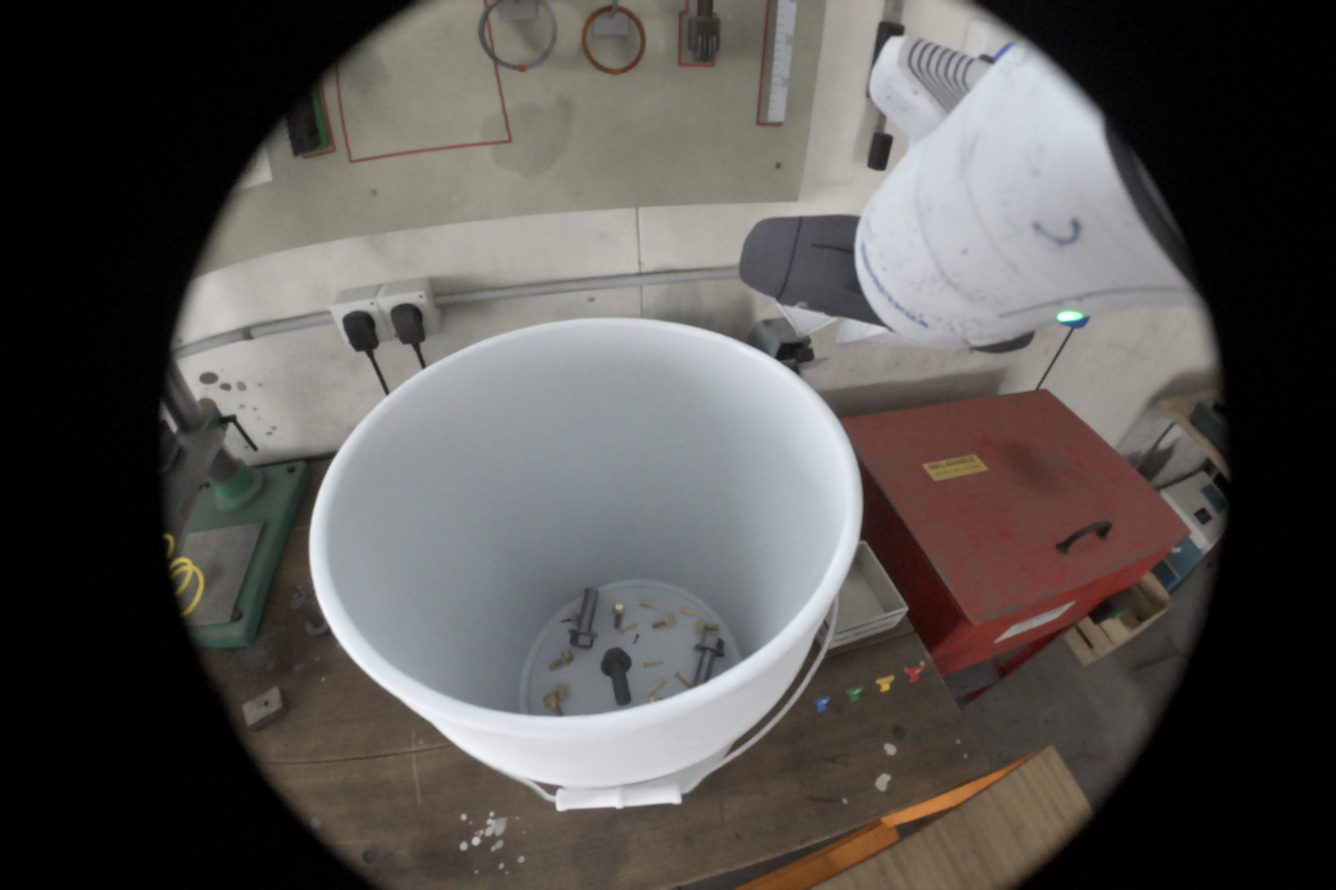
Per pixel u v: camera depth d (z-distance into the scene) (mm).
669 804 434
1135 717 1257
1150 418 1487
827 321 289
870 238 157
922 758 465
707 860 399
